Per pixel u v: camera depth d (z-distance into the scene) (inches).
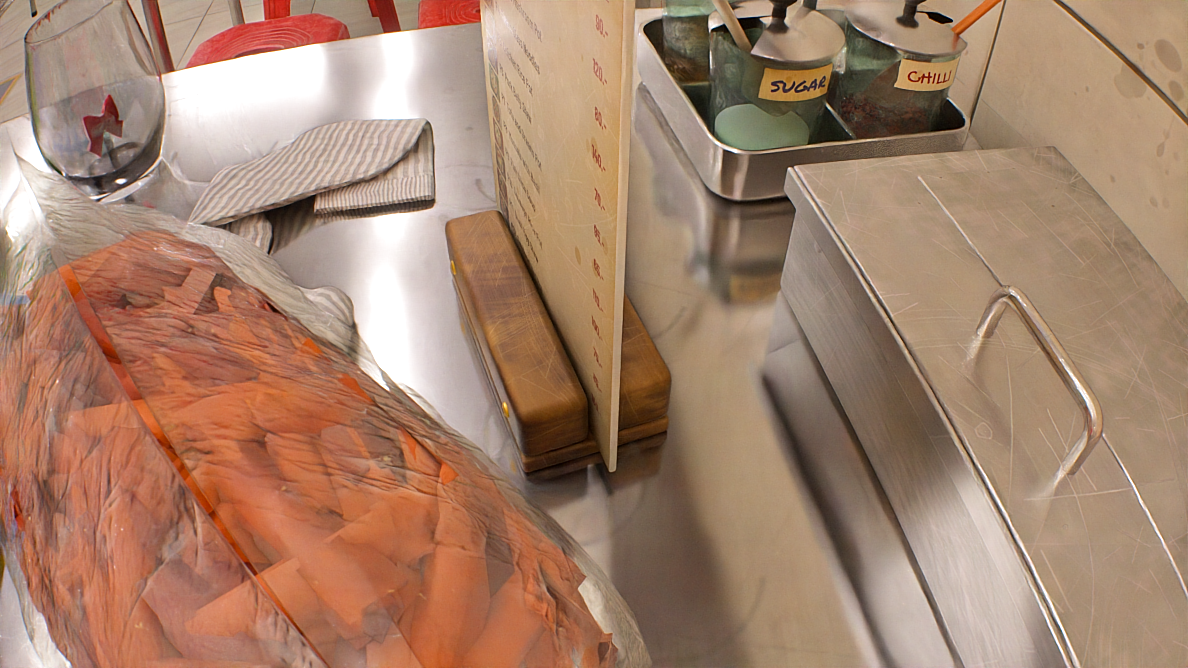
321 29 48.42
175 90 20.36
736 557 11.19
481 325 12.51
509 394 11.54
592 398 11.55
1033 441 9.29
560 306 12.01
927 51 14.94
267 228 15.78
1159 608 7.55
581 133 8.78
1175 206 12.86
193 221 14.97
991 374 10.05
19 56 92.89
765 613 10.60
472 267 13.23
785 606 10.66
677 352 13.83
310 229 16.01
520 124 11.50
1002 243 11.81
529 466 11.98
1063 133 16.11
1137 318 10.74
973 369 10.10
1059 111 16.09
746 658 10.15
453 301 14.61
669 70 17.63
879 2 15.98
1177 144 12.47
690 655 10.19
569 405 11.38
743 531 11.48
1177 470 8.82
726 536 11.43
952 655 10.04
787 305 14.63
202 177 17.37
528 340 12.14
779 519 11.61
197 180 17.29
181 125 19.01
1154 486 8.68
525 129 11.28
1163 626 7.37
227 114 19.26
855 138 16.22
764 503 11.80
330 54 21.28
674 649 10.25
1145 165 13.57
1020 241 11.87
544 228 11.71
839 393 12.93
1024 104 17.37
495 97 12.73
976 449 9.23
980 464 9.09
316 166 16.75
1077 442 8.69
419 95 19.58
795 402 13.11
